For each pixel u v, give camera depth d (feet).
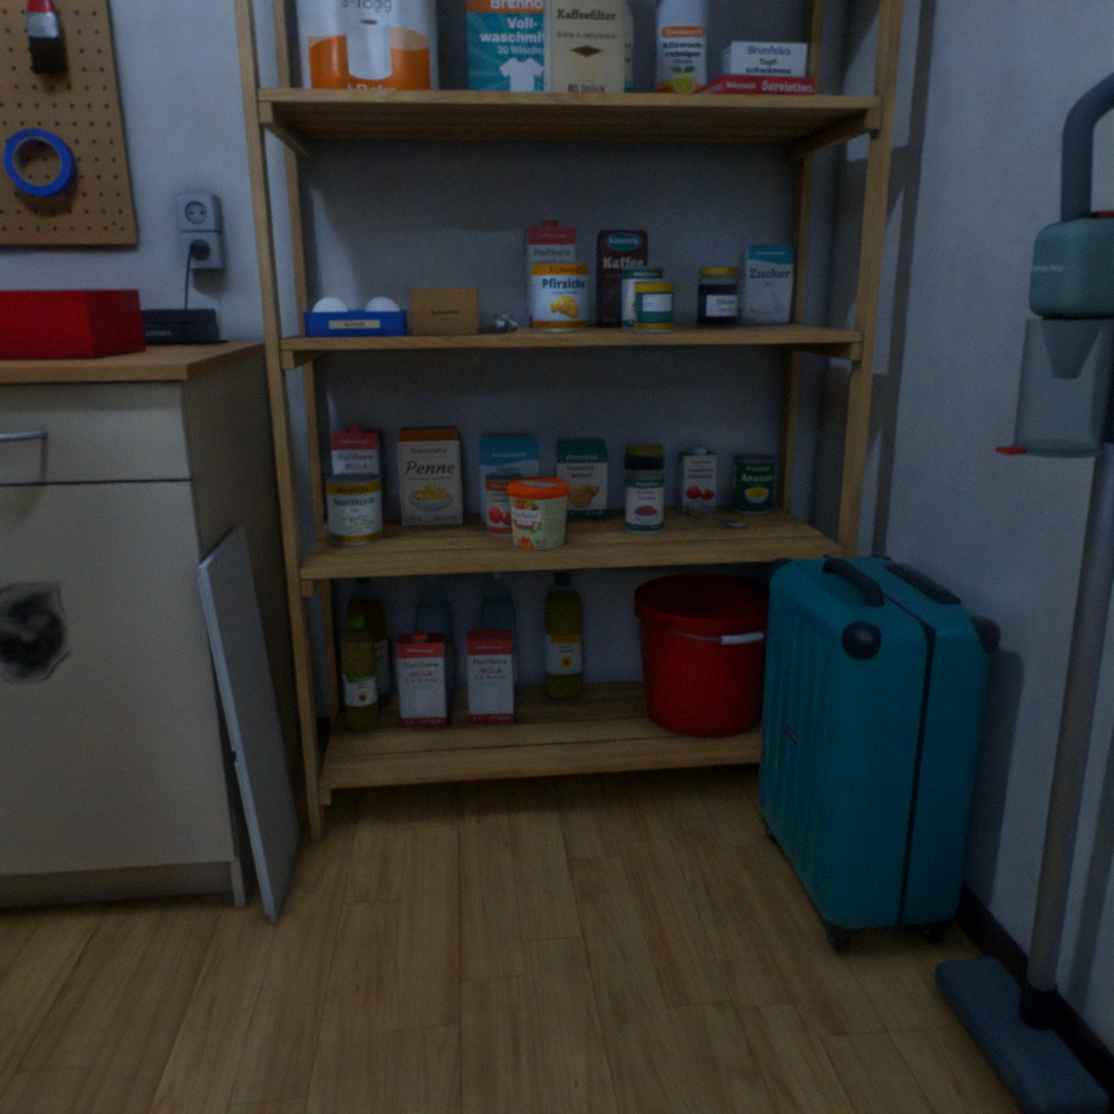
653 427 6.405
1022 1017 3.931
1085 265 2.942
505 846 5.498
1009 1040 3.842
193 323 5.426
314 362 5.969
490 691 6.106
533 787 6.146
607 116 4.941
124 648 4.444
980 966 4.256
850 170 5.859
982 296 4.451
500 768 5.605
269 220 4.654
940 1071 3.899
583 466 6.108
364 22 4.701
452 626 6.648
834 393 6.235
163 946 4.682
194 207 5.606
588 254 6.043
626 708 6.391
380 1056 3.999
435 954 4.610
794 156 5.827
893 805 4.294
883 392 5.520
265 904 4.807
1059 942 3.786
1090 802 3.810
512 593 6.628
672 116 4.972
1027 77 4.045
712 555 5.357
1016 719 4.303
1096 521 3.306
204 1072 3.925
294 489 5.076
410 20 4.722
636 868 5.280
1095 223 2.924
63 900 5.009
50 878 4.965
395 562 5.235
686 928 4.782
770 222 6.111
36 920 4.884
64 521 4.250
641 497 5.741
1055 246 3.008
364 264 5.913
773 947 4.639
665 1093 3.804
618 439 6.402
